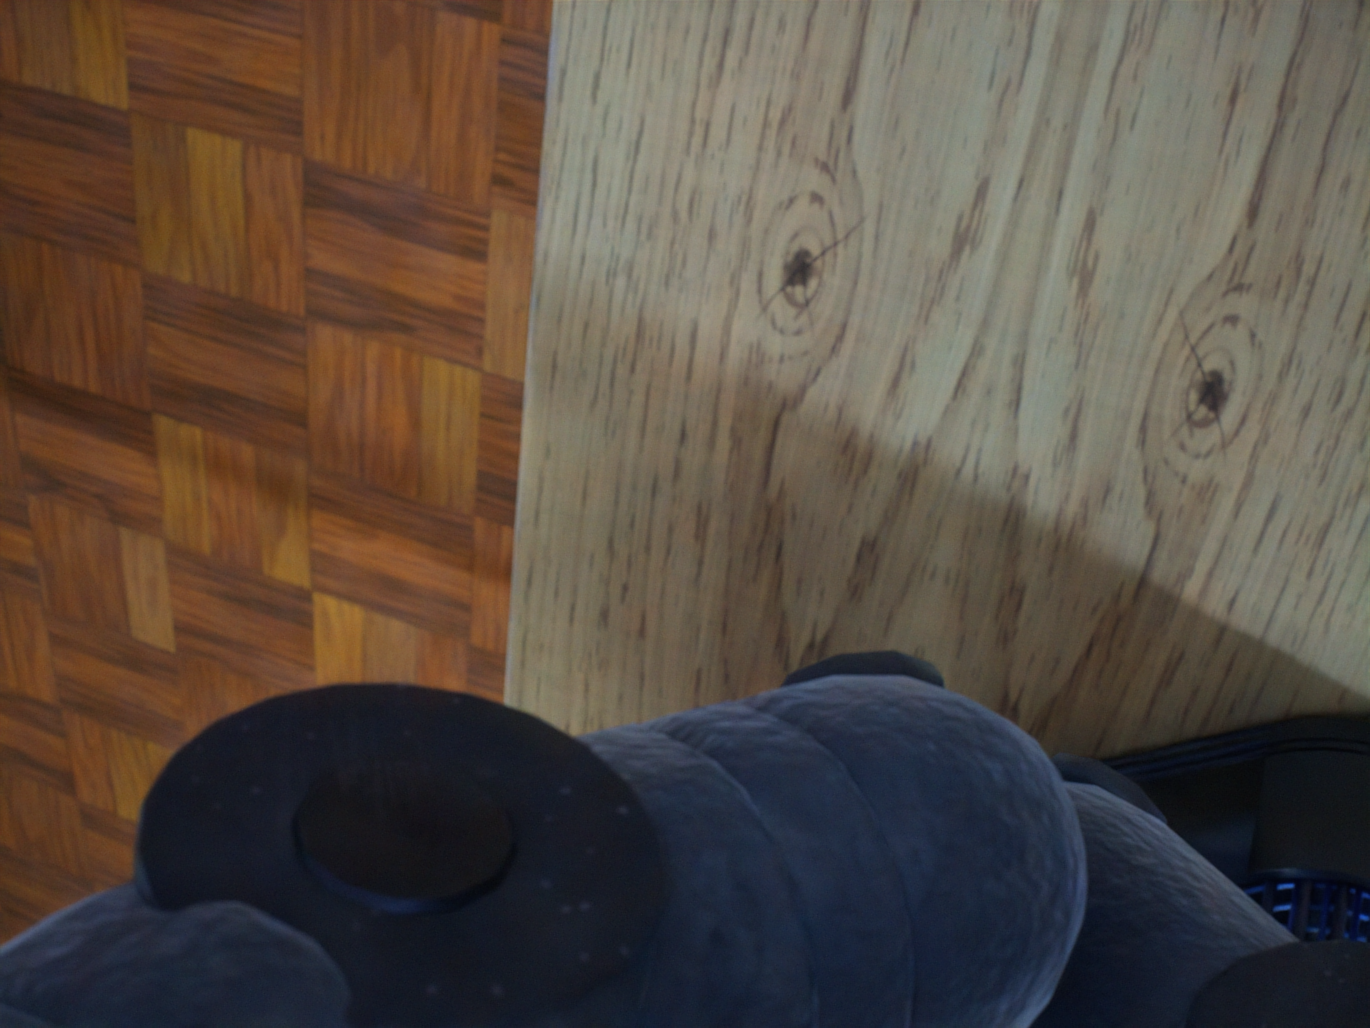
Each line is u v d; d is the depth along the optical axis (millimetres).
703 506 513
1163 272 426
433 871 77
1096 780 122
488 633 1740
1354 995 100
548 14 1328
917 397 469
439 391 1579
